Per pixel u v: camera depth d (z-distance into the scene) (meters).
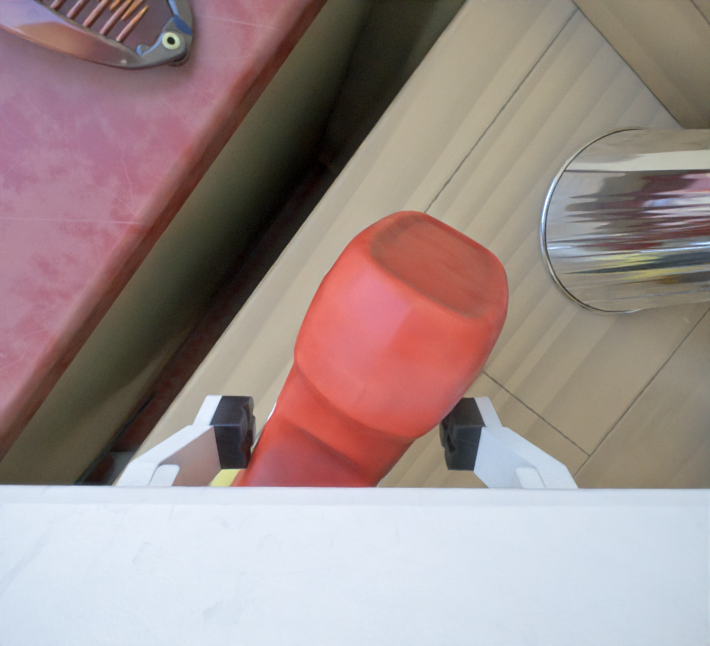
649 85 0.250
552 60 0.243
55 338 0.184
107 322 0.283
